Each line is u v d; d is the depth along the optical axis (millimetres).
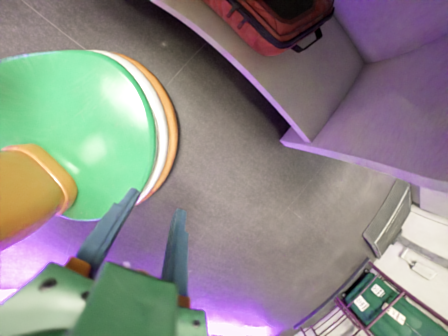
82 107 224
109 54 242
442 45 209
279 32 213
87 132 238
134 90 242
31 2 260
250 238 623
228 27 268
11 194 134
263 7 189
